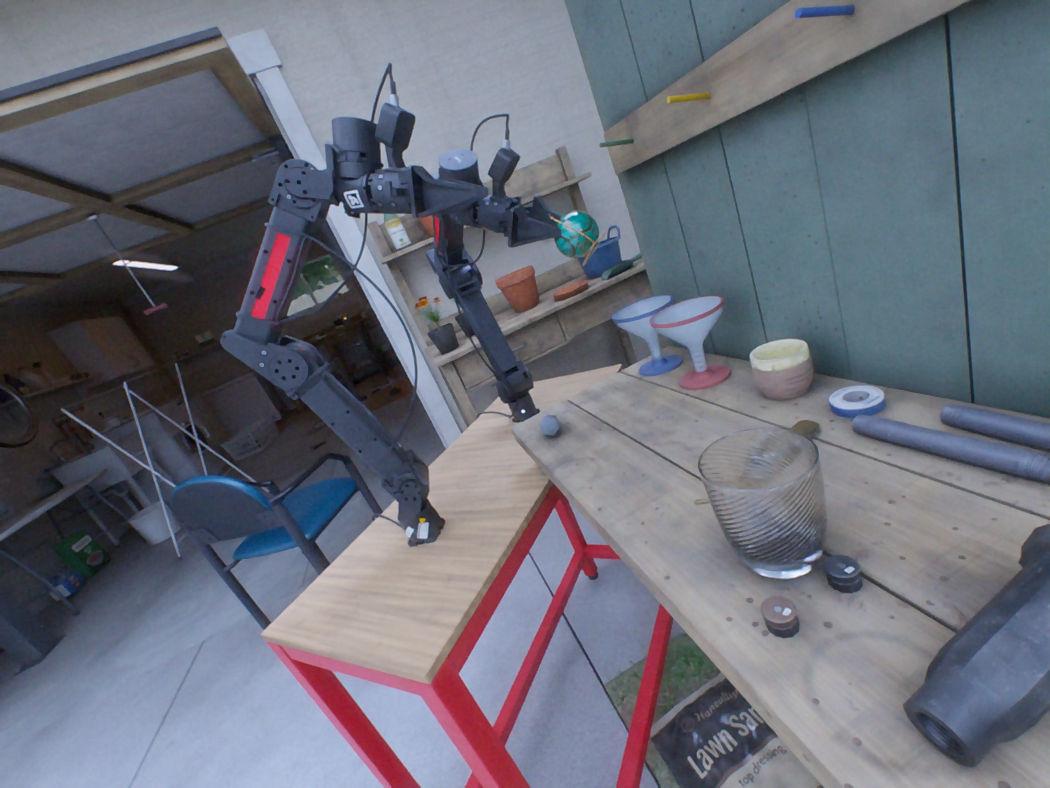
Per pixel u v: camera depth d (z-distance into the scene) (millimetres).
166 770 1591
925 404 478
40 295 4860
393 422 4512
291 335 7423
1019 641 231
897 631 295
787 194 539
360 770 1309
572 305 1906
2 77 1632
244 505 1674
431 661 543
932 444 407
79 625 3011
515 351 1835
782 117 501
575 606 1544
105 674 2326
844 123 445
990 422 400
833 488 424
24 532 3720
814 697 280
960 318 432
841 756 250
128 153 1890
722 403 641
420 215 589
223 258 6873
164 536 3954
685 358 838
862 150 442
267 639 725
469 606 605
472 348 1782
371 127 613
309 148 1938
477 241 2250
